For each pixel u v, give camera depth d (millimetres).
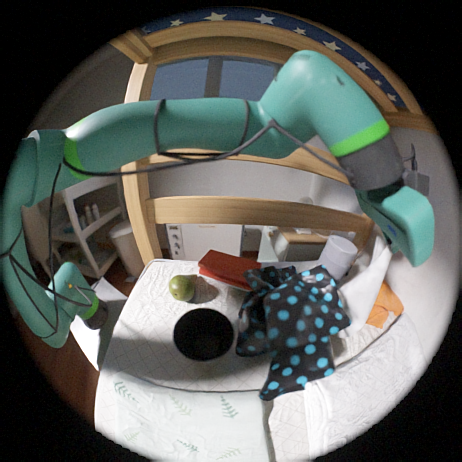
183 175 877
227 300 290
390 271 289
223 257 349
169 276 334
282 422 57
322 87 51
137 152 139
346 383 67
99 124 71
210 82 531
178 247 954
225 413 75
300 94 74
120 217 996
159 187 905
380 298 197
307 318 138
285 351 118
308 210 374
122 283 836
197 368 154
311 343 125
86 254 528
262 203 361
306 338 118
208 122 133
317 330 128
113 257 824
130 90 131
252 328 165
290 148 174
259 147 178
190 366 155
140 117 99
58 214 581
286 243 615
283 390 95
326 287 179
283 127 133
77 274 234
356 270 369
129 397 58
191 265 379
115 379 73
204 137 153
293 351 119
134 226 353
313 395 81
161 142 142
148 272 339
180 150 276
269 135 157
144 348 162
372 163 73
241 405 88
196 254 997
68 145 56
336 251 248
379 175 74
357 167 94
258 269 312
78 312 204
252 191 967
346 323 123
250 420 66
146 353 155
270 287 220
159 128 121
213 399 97
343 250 232
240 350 175
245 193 973
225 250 988
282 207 368
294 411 72
